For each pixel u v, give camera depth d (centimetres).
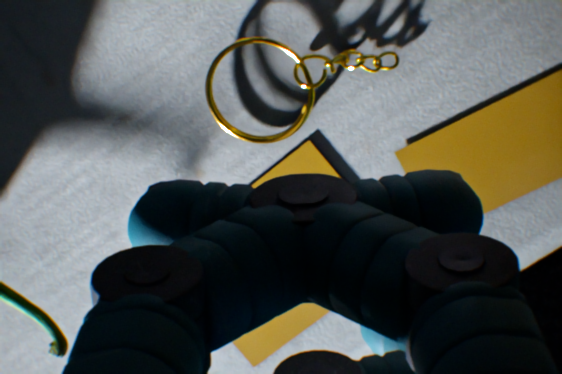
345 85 37.4
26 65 39.0
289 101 37.8
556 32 36.1
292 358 29.6
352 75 37.3
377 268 25.7
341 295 26.1
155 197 27.7
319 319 39.2
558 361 116.8
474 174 37.3
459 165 37.3
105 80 38.6
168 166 38.9
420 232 26.2
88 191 39.6
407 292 25.3
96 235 39.8
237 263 25.9
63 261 40.2
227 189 27.8
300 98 37.7
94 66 38.6
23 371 41.3
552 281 115.2
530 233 37.5
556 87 36.3
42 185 39.8
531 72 36.4
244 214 26.9
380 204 27.2
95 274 25.4
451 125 37.1
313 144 38.0
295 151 38.0
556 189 37.1
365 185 27.6
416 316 24.8
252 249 26.1
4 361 41.4
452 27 36.5
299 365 29.5
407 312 25.4
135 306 24.5
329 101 37.6
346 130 37.7
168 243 27.5
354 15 36.9
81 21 38.4
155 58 38.2
